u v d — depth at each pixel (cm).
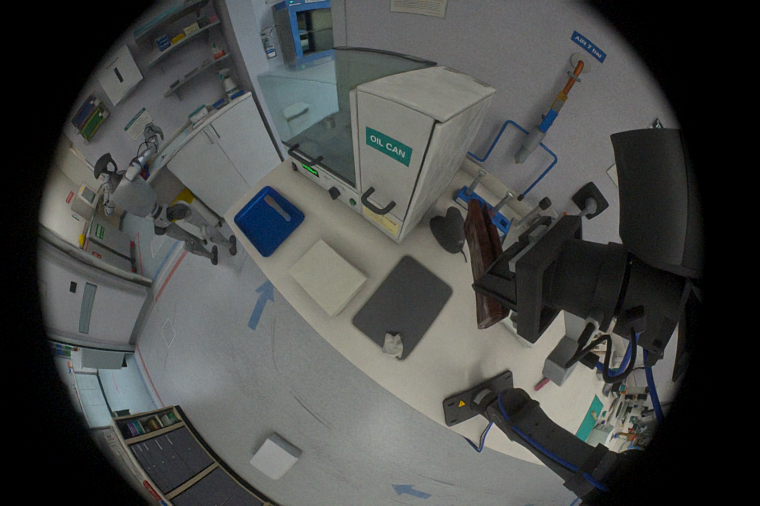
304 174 47.4
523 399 18.3
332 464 80.2
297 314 121.2
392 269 39.8
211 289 124.0
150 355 91.7
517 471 60.2
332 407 99.4
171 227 79.9
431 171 21.4
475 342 34.7
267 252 40.8
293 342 114.4
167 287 121.2
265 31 57.4
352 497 64.8
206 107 76.4
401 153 20.0
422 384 31.9
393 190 27.2
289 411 96.0
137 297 92.3
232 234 141.5
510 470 63.2
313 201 45.9
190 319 113.3
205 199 112.0
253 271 130.7
